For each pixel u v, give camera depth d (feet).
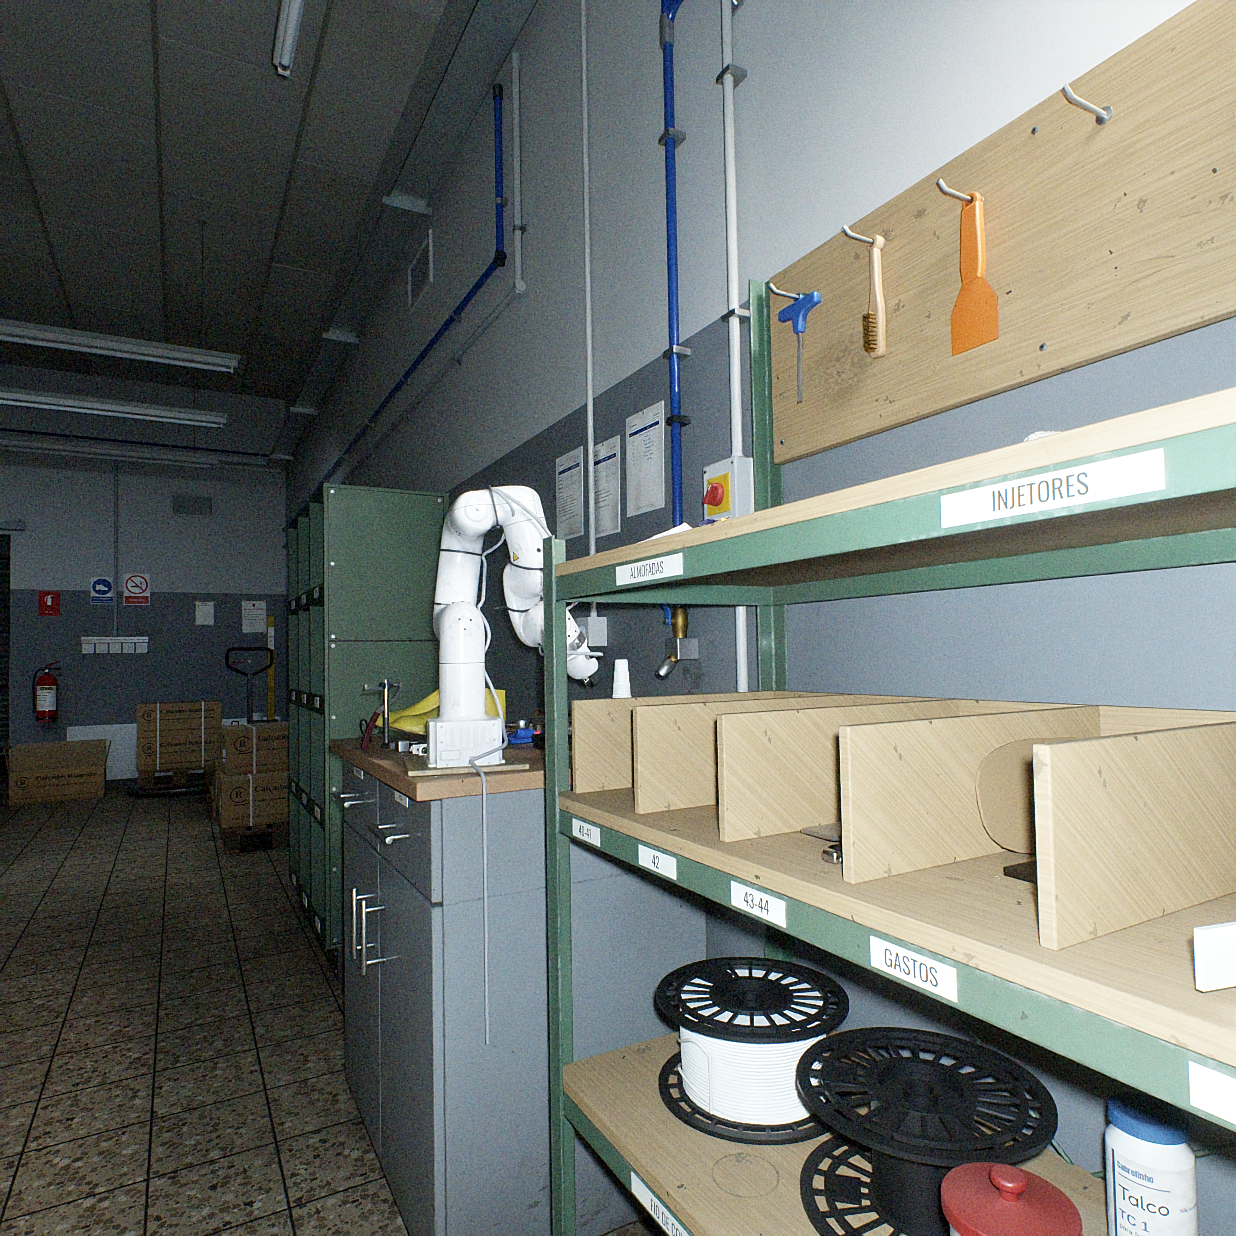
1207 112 2.456
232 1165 5.627
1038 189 2.938
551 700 3.603
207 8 10.137
